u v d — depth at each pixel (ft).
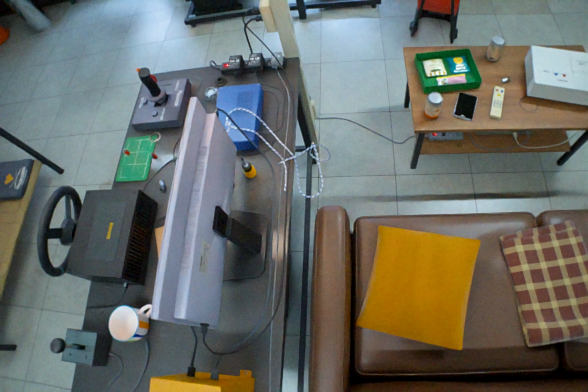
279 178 3.684
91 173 7.253
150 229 3.632
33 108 8.526
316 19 7.925
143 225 3.512
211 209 2.707
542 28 6.863
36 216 7.079
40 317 6.116
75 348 3.226
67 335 3.130
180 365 3.089
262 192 3.653
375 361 3.747
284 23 3.857
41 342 5.910
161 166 3.996
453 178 5.898
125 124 7.625
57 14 10.203
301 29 7.864
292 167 3.713
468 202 5.690
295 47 4.194
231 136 3.753
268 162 3.685
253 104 3.874
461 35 7.102
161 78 4.574
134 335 3.015
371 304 3.834
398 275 3.768
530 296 3.620
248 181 3.730
